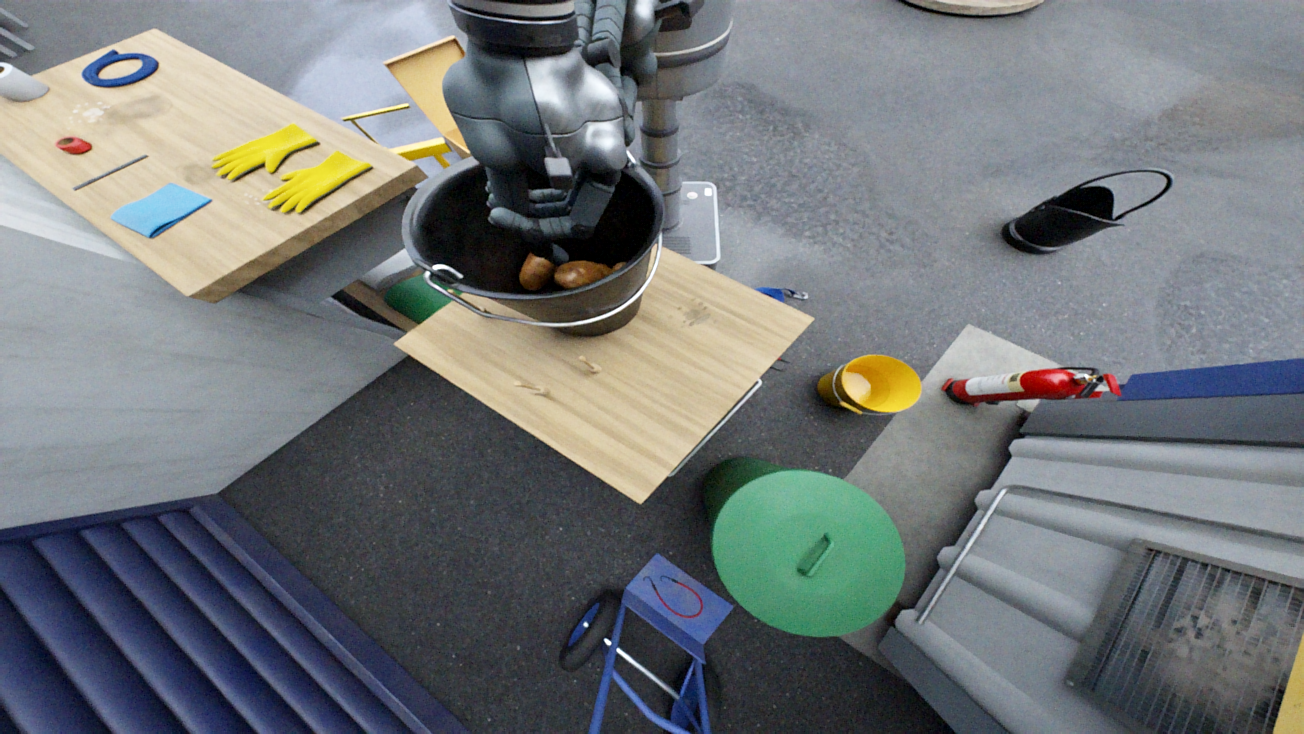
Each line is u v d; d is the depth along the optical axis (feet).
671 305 1.949
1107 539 2.641
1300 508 2.086
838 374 3.875
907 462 4.197
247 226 2.153
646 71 1.356
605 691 2.367
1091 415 3.498
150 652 2.677
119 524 3.375
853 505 2.356
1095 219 4.350
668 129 2.959
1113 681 2.037
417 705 3.285
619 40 1.098
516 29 0.617
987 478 4.120
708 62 2.237
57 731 2.145
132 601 2.893
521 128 0.753
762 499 2.377
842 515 2.308
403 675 3.456
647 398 1.754
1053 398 3.420
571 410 1.735
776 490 2.401
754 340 1.864
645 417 1.718
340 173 2.293
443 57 4.974
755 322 1.904
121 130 2.492
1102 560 2.603
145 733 2.319
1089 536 2.754
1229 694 1.723
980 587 3.089
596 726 2.094
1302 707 1.138
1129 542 2.514
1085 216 4.405
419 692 3.396
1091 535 2.740
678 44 2.048
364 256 2.736
